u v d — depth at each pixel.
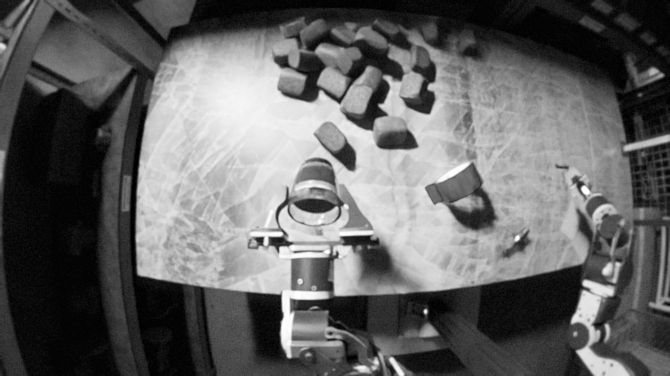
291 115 0.534
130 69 0.687
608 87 0.566
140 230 0.504
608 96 0.561
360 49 0.513
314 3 0.817
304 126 0.532
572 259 0.499
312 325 0.242
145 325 1.054
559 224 0.510
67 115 0.554
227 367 1.149
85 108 0.636
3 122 0.231
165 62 0.553
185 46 0.558
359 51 0.512
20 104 0.449
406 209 0.514
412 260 0.502
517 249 0.504
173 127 0.532
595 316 0.250
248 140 0.528
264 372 1.150
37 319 0.464
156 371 0.801
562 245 0.504
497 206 0.515
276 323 1.187
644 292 1.167
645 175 0.778
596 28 0.449
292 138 0.529
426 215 0.513
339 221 0.511
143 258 0.496
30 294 0.464
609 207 0.300
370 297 0.755
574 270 1.212
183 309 1.072
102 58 0.844
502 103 0.544
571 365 1.038
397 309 0.750
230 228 0.507
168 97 0.541
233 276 0.496
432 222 0.511
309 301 1.203
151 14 0.964
